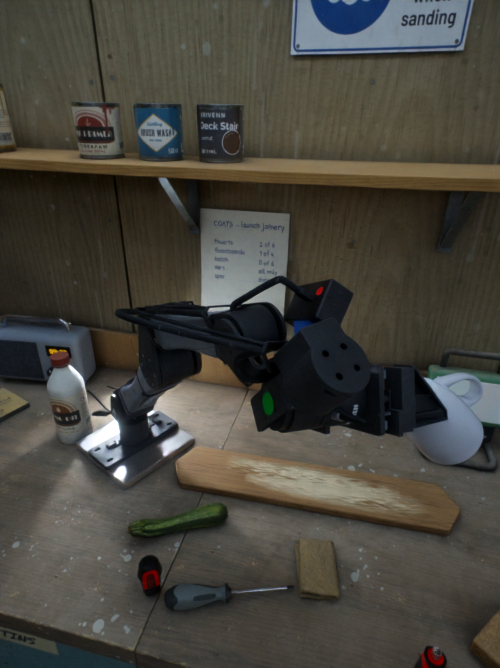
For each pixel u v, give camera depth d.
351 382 0.379
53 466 0.937
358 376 0.385
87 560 0.747
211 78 0.897
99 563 0.742
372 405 0.463
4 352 1.158
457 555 0.762
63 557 0.752
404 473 0.927
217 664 0.612
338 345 0.393
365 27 0.797
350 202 0.938
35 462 0.947
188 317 0.582
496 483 0.907
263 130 0.916
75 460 0.953
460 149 0.848
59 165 0.845
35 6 0.920
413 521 0.799
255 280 1.061
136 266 1.133
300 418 0.438
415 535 0.795
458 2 0.753
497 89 0.795
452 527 0.803
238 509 0.840
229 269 1.066
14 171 1.098
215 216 1.018
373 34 0.798
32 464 0.942
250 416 1.090
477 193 0.726
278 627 0.654
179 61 0.898
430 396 0.498
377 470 0.933
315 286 0.473
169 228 1.064
